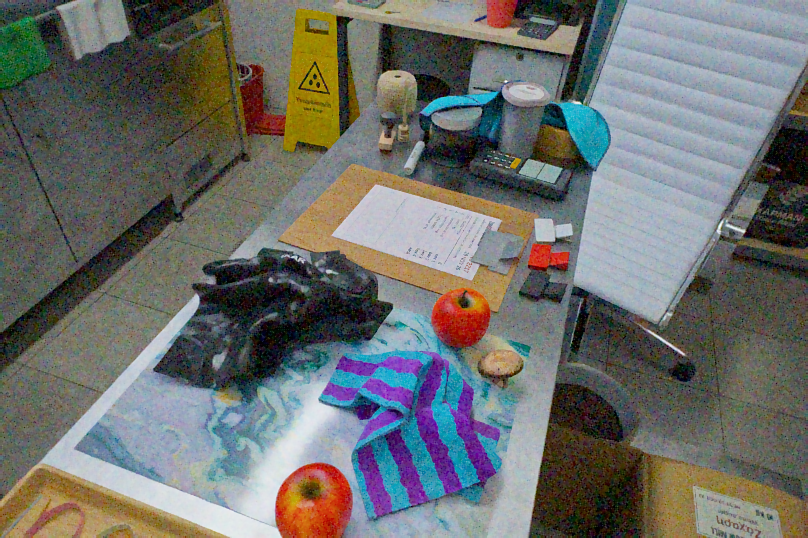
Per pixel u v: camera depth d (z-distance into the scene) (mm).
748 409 1686
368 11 1968
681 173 1630
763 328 1942
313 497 451
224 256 2087
